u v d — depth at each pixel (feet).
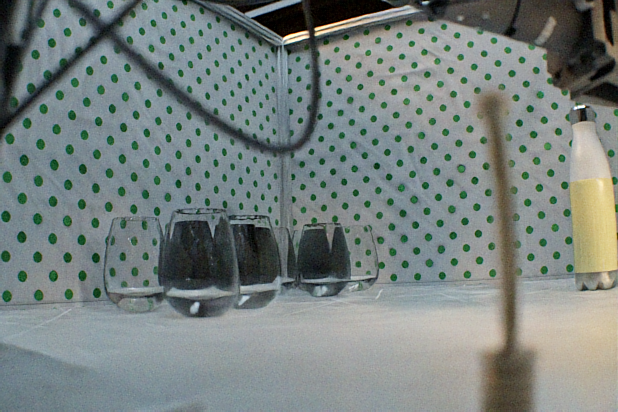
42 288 1.873
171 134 2.640
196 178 2.793
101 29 0.514
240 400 0.641
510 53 2.794
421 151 3.076
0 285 1.695
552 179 2.634
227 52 3.120
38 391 0.508
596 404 0.462
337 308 1.904
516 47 2.774
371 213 3.227
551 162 2.641
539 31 0.985
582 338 0.850
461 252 2.901
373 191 3.230
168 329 1.376
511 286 0.469
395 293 2.530
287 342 1.134
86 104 2.145
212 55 2.985
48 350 0.952
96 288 2.127
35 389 0.515
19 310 1.751
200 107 0.658
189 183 2.740
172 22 2.679
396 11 3.154
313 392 0.677
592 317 1.082
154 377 0.769
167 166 2.599
